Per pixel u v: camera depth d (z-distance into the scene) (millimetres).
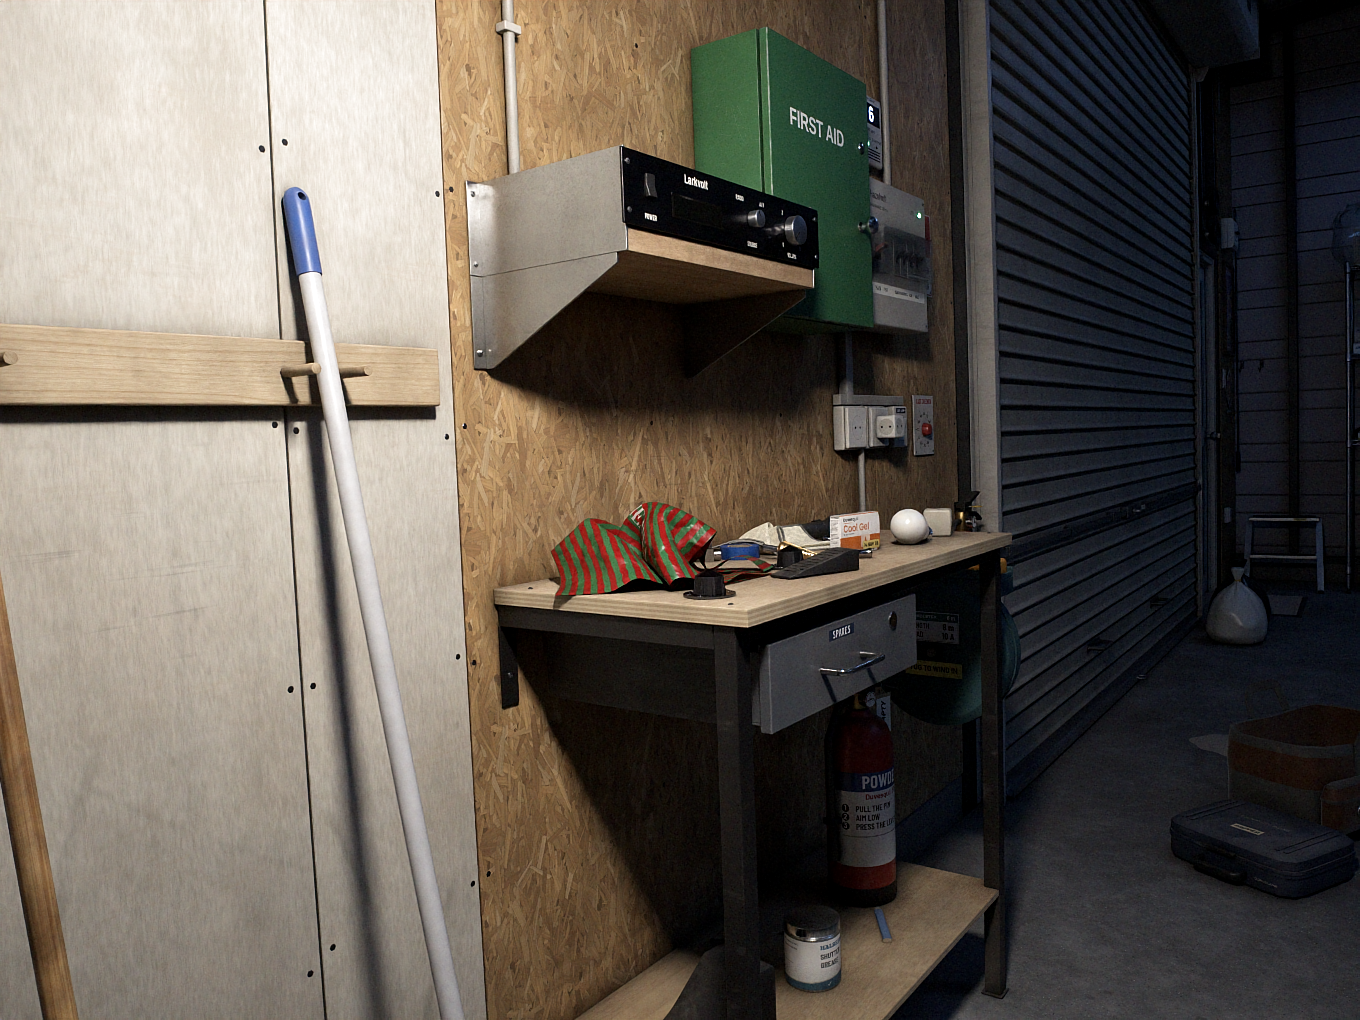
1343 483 6343
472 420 1314
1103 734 3411
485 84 1328
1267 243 6500
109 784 947
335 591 1149
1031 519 3065
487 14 1329
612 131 1536
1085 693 3573
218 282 1034
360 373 1090
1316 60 6257
